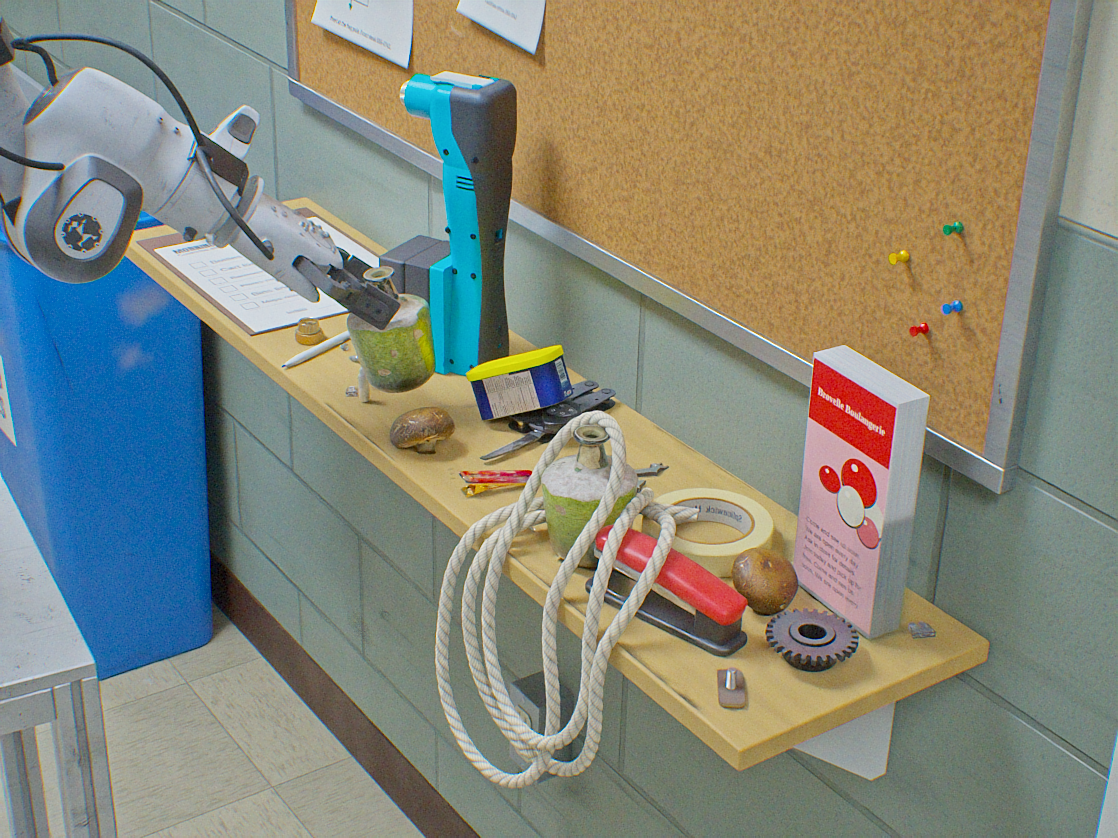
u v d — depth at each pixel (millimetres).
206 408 2780
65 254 1491
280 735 2651
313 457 2466
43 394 2501
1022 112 1225
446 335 1792
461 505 1574
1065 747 1360
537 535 1531
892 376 1338
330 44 2085
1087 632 1311
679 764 1846
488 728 2209
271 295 1977
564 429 1484
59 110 1478
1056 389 1278
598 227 1704
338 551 2474
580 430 1451
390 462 1645
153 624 2775
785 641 1352
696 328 1630
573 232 1737
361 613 2460
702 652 1378
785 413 1550
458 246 1750
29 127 1491
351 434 1703
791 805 1691
